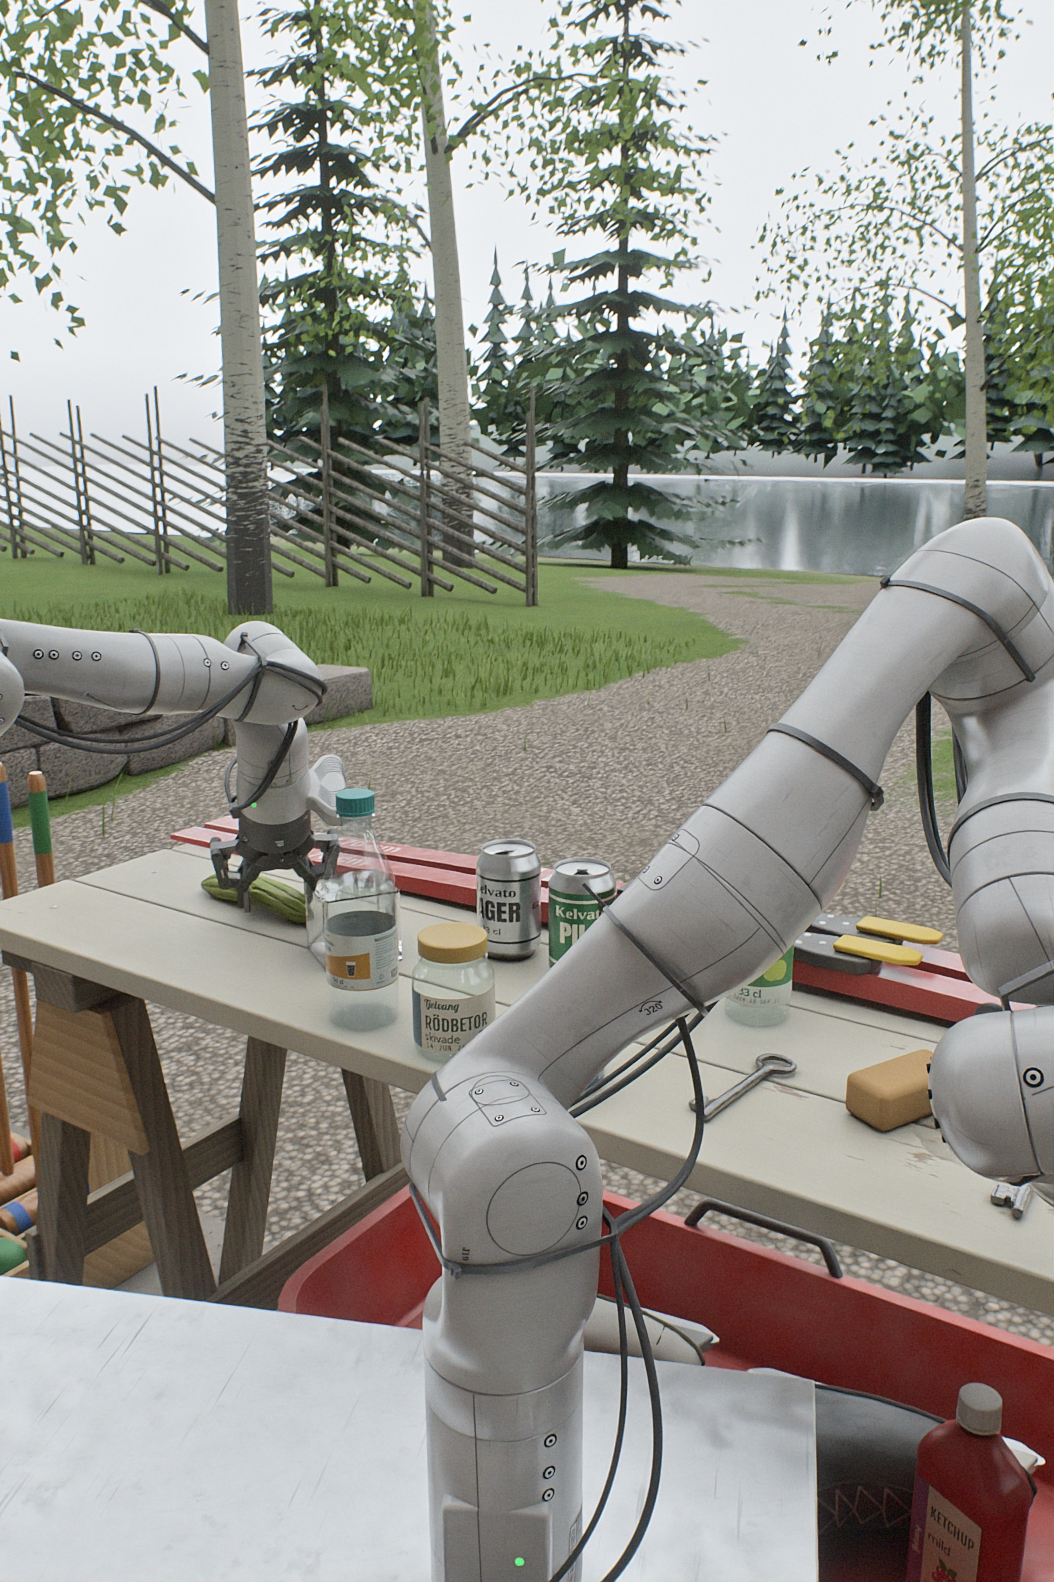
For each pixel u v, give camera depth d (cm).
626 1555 69.0
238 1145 186.4
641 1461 88.5
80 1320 102.8
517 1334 69.6
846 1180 94.4
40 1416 92.8
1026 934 59.1
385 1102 172.8
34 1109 199.8
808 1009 122.3
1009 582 72.1
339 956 116.1
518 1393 70.8
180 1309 104.0
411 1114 72.9
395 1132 173.9
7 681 96.9
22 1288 106.7
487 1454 71.7
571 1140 68.2
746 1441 90.2
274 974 130.5
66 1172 154.5
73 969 137.2
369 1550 81.6
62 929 142.6
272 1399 94.3
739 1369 144.3
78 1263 162.5
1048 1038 54.4
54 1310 104.0
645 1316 139.1
